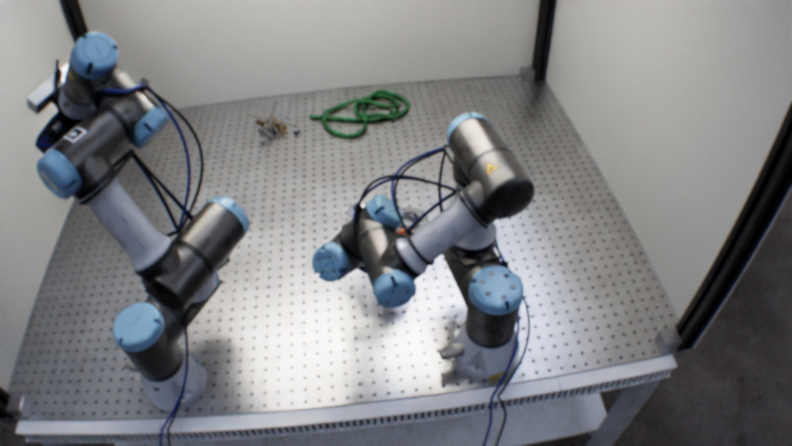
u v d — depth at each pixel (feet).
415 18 5.035
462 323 3.361
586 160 4.634
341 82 5.463
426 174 4.532
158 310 2.861
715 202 2.911
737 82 2.524
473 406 3.148
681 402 5.522
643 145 3.718
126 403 3.110
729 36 2.506
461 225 2.473
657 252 3.690
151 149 4.924
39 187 3.870
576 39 4.606
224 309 3.620
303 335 3.470
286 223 4.175
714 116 2.800
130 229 2.066
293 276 3.811
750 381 5.610
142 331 2.695
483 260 3.026
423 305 3.616
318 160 4.698
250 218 4.224
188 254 2.272
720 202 2.859
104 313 3.596
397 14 4.982
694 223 3.169
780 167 2.140
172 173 4.653
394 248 2.583
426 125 5.017
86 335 3.461
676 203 3.364
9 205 3.415
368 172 4.567
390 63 5.372
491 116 5.106
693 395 5.567
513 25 5.194
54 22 4.073
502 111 5.164
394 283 2.541
